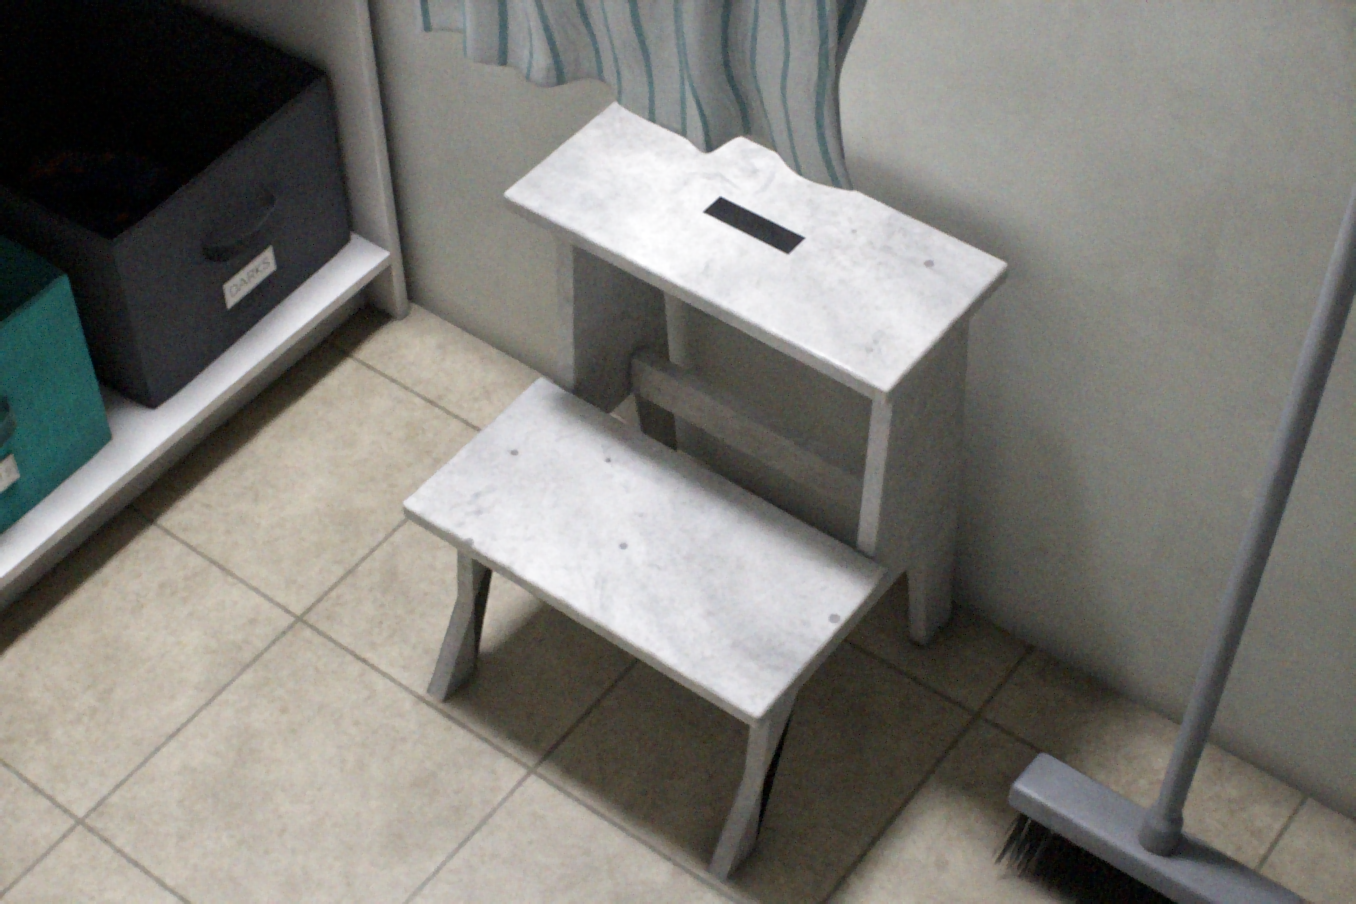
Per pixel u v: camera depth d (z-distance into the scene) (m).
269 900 2.072
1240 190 1.739
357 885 2.083
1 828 2.125
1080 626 2.198
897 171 1.968
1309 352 1.626
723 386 2.325
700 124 1.461
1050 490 2.102
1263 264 1.770
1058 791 2.014
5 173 2.601
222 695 2.231
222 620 2.295
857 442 2.242
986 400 2.081
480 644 2.272
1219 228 1.776
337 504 2.399
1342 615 1.956
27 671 2.252
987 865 2.091
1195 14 1.662
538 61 1.529
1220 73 1.681
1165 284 1.850
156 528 2.379
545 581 2.005
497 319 2.515
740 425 2.176
